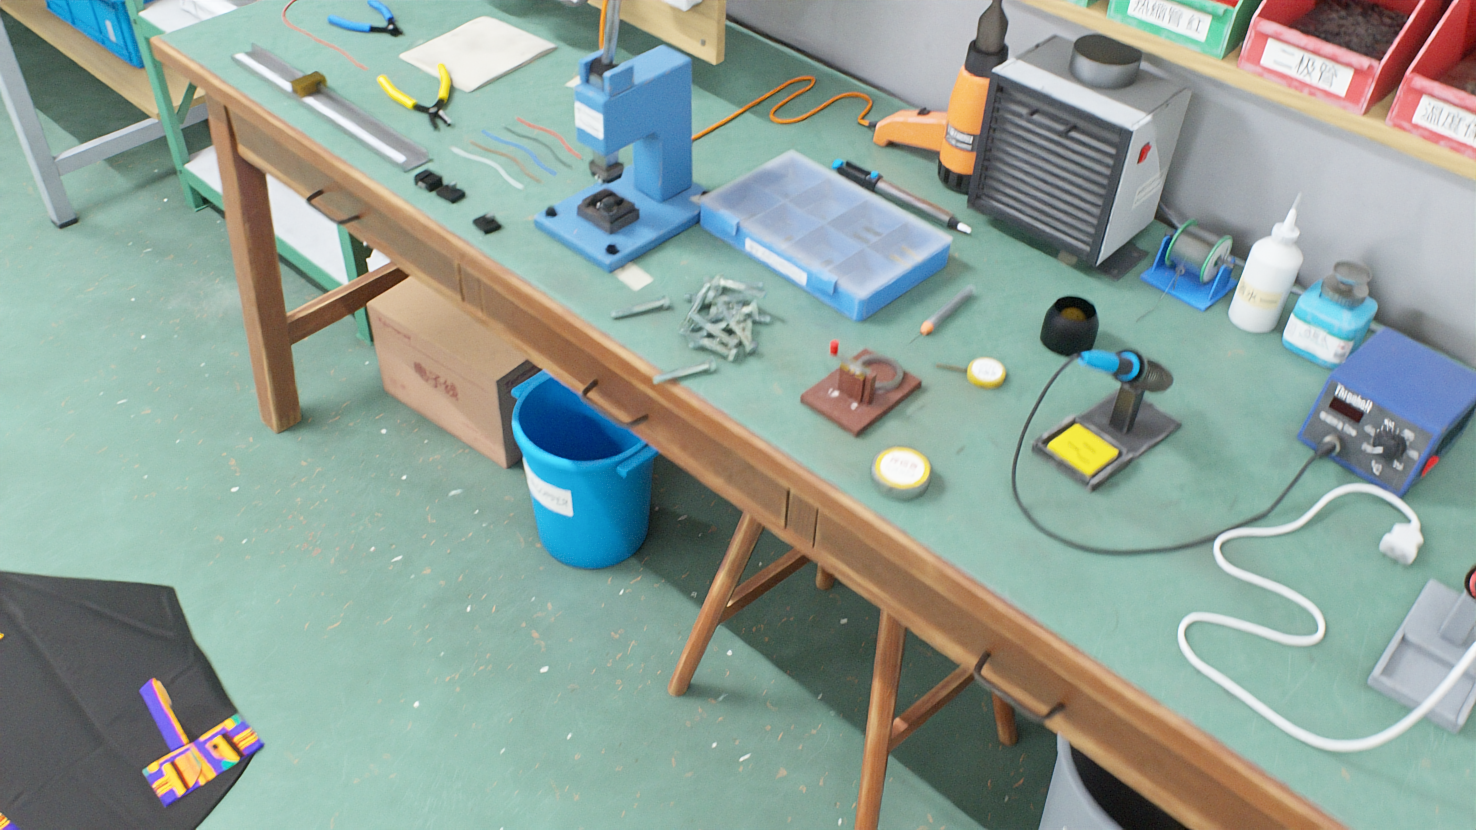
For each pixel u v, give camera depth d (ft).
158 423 8.065
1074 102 4.835
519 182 5.580
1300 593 4.054
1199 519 4.270
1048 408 4.641
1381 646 3.913
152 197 9.838
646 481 7.088
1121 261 5.292
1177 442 4.535
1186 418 4.627
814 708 6.704
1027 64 5.036
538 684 6.753
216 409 8.174
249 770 6.332
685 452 5.054
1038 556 4.128
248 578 7.198
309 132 5.814
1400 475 4.321
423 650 6.885
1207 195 5.440
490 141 5.811
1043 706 4.273
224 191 6.924
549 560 7.367
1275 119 5.071
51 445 7.894
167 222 9.610
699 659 6.518
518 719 6.595
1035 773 6.469
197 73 6.211
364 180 5.562
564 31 6.595
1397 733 3.423
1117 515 4.270
